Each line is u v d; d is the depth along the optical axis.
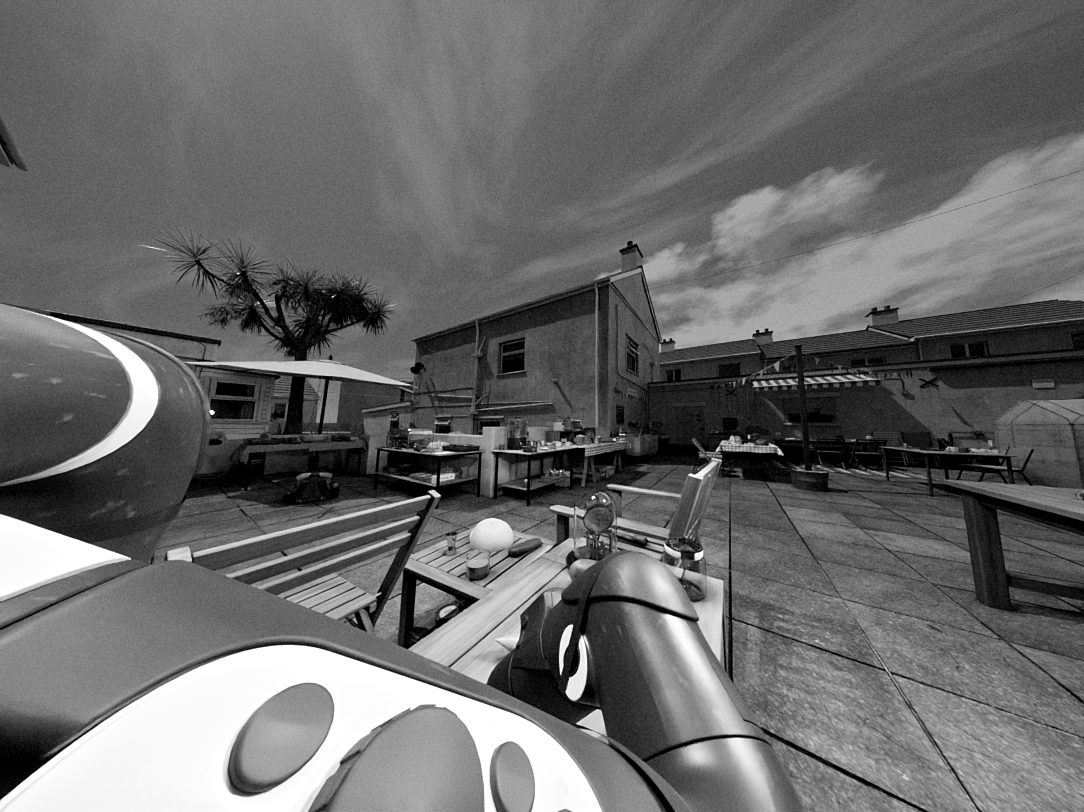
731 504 2.901
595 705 0.167
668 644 0.164
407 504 0.670
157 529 0.157
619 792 0.072
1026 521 2.440
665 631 0.172
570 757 0.073
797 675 0.904
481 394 8.844
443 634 0.555
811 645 1.033
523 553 1.054
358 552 0.637
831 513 2.624
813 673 0.912
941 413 5.837
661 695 0.141
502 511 2.606
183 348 4.044
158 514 0.153
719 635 0.558
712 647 0.528
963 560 1.707
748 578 1.482
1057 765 0.667
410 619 0.977
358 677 0.057
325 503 2.823
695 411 8.509
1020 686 0.872
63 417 0.101
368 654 0.065
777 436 7.331
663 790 0.079
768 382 7.288
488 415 8.555
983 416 5.537
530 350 7.837
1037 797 0.609
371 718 0.053
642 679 0.150
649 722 0.134
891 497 3.250
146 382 0.127
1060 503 0.986
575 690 0.169
